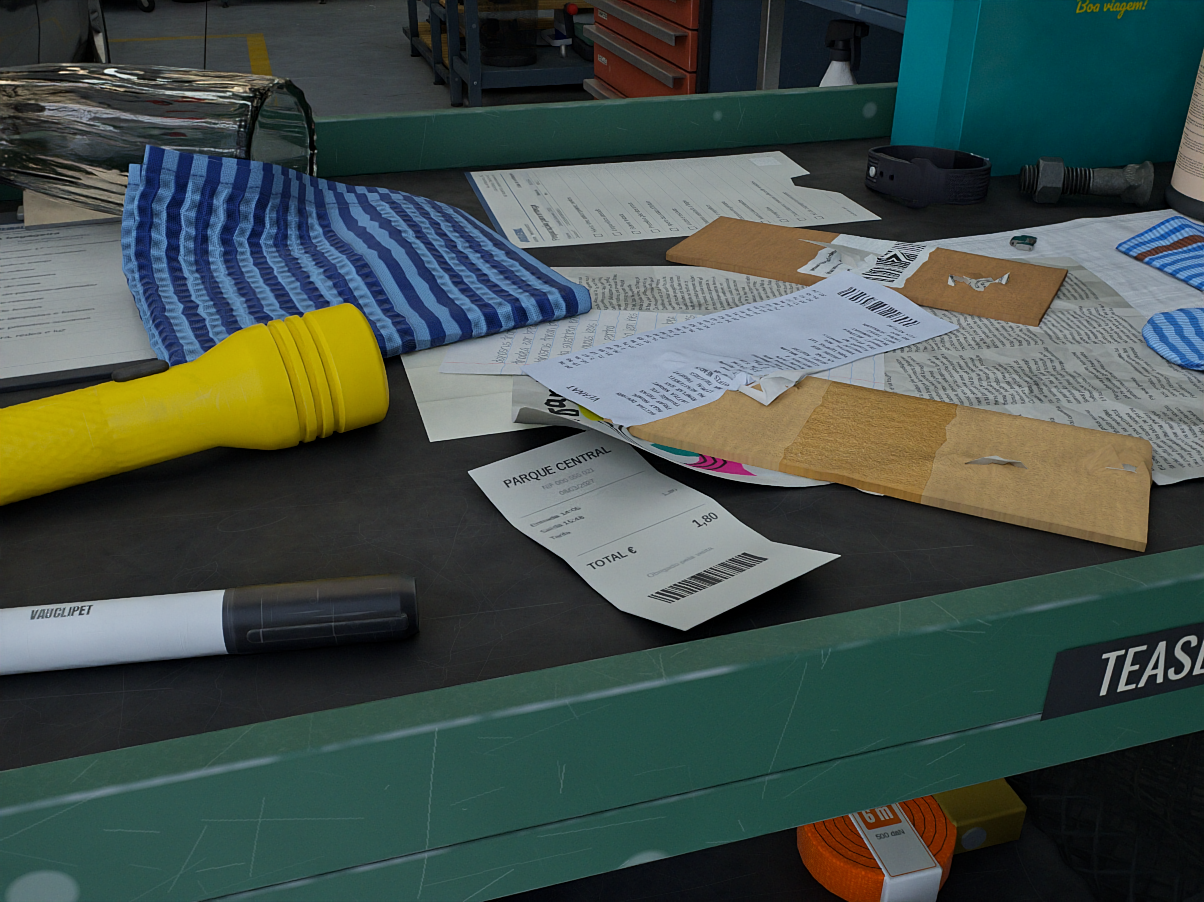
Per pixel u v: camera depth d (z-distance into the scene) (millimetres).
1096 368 461
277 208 548
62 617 292
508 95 4927
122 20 6640
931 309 518
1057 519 359
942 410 424
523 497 372
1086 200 671
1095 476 382
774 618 320
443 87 5063
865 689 263
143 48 5857
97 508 368
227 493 377
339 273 507
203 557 344
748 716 256
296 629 295
